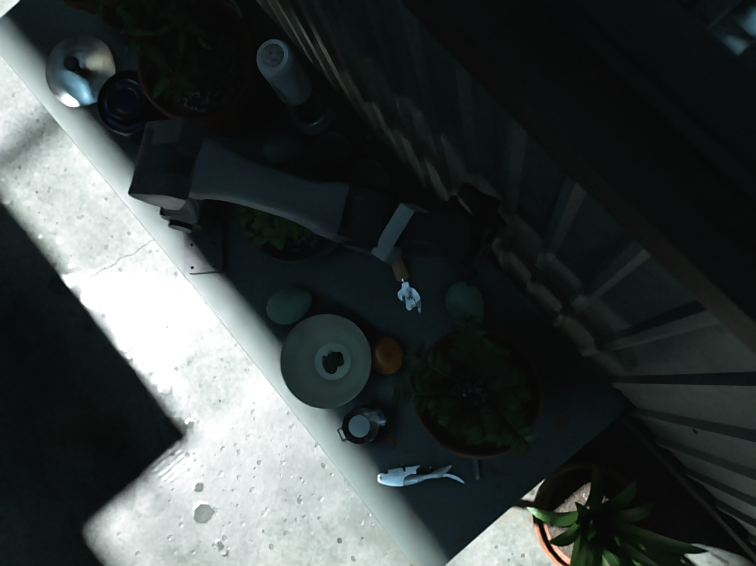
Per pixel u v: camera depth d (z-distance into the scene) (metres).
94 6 1.209
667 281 0.753
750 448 1.027
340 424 1.176
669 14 0.581
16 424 2.195
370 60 1.220
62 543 2.123
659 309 0.860
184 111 1.156
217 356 2.112
